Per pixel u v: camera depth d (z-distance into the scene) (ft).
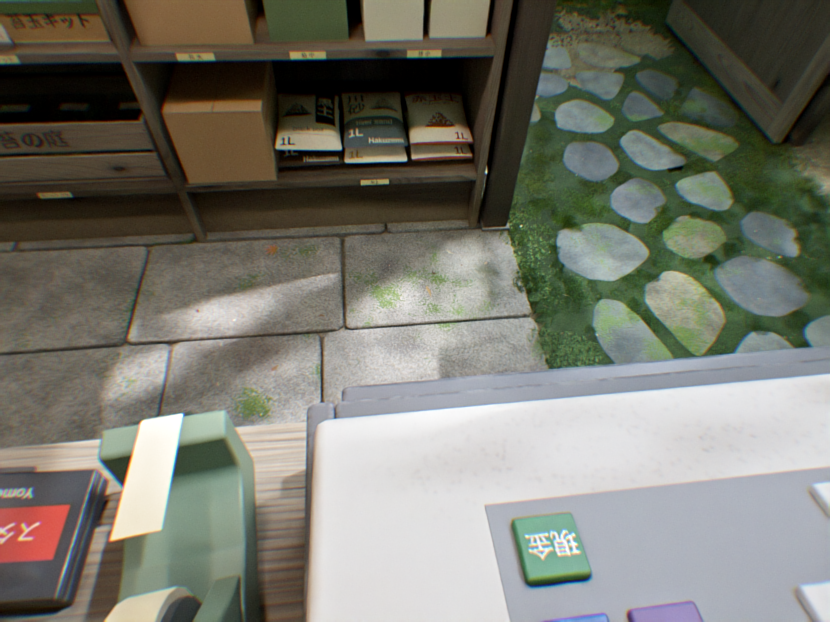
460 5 3.759
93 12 3.501
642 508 0.578
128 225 4.915
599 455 0.630
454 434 0.649
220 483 0.870
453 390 0.822
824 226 5.579
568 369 0.855
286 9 3.611
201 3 3.488
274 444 1.031
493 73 4.033
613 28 7.984
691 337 4.632
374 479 0.600
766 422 0.671
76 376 4.133
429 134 4.650
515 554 0.538
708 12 7.181
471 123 4.876
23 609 0.849
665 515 0.573
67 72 4.878
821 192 5.883
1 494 0.894
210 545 0.824
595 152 6.142
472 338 4.526
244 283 4.759
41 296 4.564
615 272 5.045
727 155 6.234
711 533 0.559
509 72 4.054
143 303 4.575
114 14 3.413
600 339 4.574
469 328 4.586
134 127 4.127
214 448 0.825
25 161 4.246
